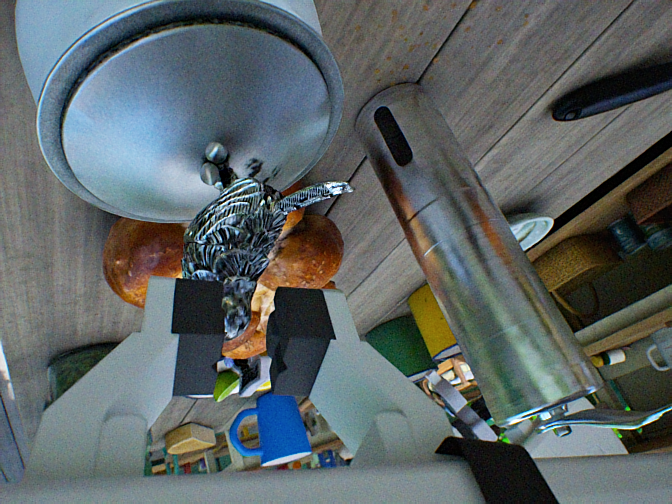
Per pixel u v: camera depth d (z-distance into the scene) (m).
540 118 0.342
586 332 1.549
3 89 0.185
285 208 0.120
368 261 0.466
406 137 0.245
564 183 0.464
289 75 0.127
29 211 0.248
